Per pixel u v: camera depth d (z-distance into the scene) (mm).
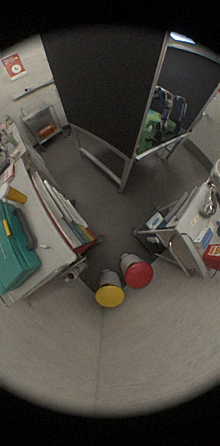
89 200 1306
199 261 343
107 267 1167
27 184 306
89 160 1421
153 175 1374
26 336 143
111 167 1392
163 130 510
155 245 1074
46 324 286
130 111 280
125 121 356
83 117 526
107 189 1330
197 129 952
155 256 1052
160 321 341
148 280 731
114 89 197
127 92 188
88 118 507
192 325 183
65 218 464
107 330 491
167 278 672
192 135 1161
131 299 751
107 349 293
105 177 1362
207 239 304
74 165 1409
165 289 577
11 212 243
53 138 1583
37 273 252
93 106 367
